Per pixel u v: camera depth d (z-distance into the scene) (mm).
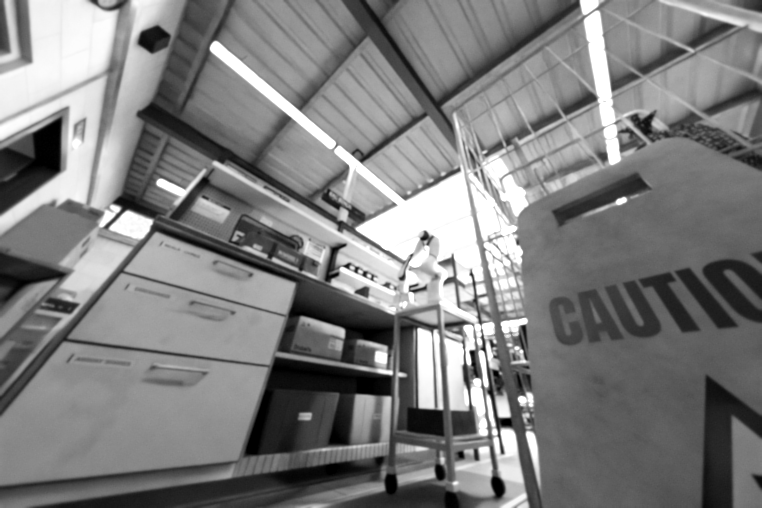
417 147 3674
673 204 235
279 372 1653
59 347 692
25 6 1206
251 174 2117
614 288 227
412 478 1374
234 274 1108
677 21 2355
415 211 4863
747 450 132
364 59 2744
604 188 307
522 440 417
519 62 988
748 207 193
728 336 161
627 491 152
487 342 6133
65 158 2302
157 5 1997
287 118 3355
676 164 257
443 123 2906
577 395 198
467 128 3397
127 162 3827
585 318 229
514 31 2475
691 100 2968
